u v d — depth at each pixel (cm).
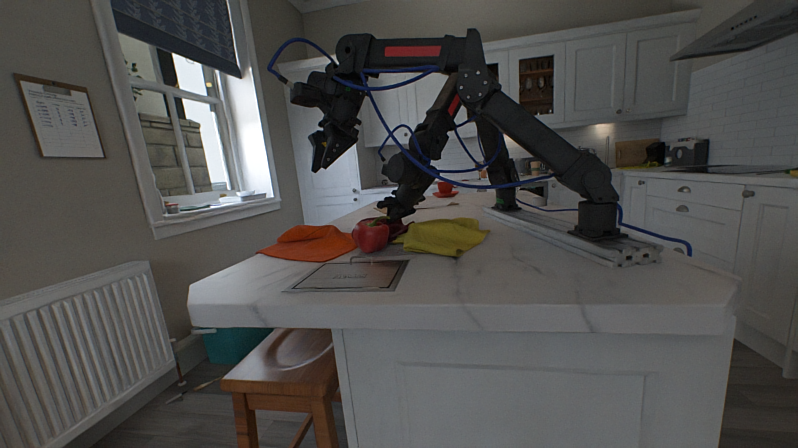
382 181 355.9
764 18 156.0
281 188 280.1
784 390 127.3
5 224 109.6
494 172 88.3
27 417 103.7
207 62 213.3
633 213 246.7
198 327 183.9
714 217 166.8
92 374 122.2
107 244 140.7
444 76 291.7
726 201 158.8
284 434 126.9
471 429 48.8
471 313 38.9
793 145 180.9
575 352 42.2
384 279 49.9
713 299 34.8
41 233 118.8
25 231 114.5
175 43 189.4
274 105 275.7
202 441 126.9
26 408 103.9
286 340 83.2
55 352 112.1
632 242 49.0
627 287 39.7
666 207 205.4
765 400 123.2
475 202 136.2
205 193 229.7
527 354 43.5
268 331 203.6
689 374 40.1
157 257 163.4
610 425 44.5
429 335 45.6
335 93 59.5
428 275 50.3
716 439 41.3
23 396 103.6
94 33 139.8
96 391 123.3
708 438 41.4
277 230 270.8
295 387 63.6
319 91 54.6
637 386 42.5
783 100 185.2
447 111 67.6
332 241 73.8
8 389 100.2
